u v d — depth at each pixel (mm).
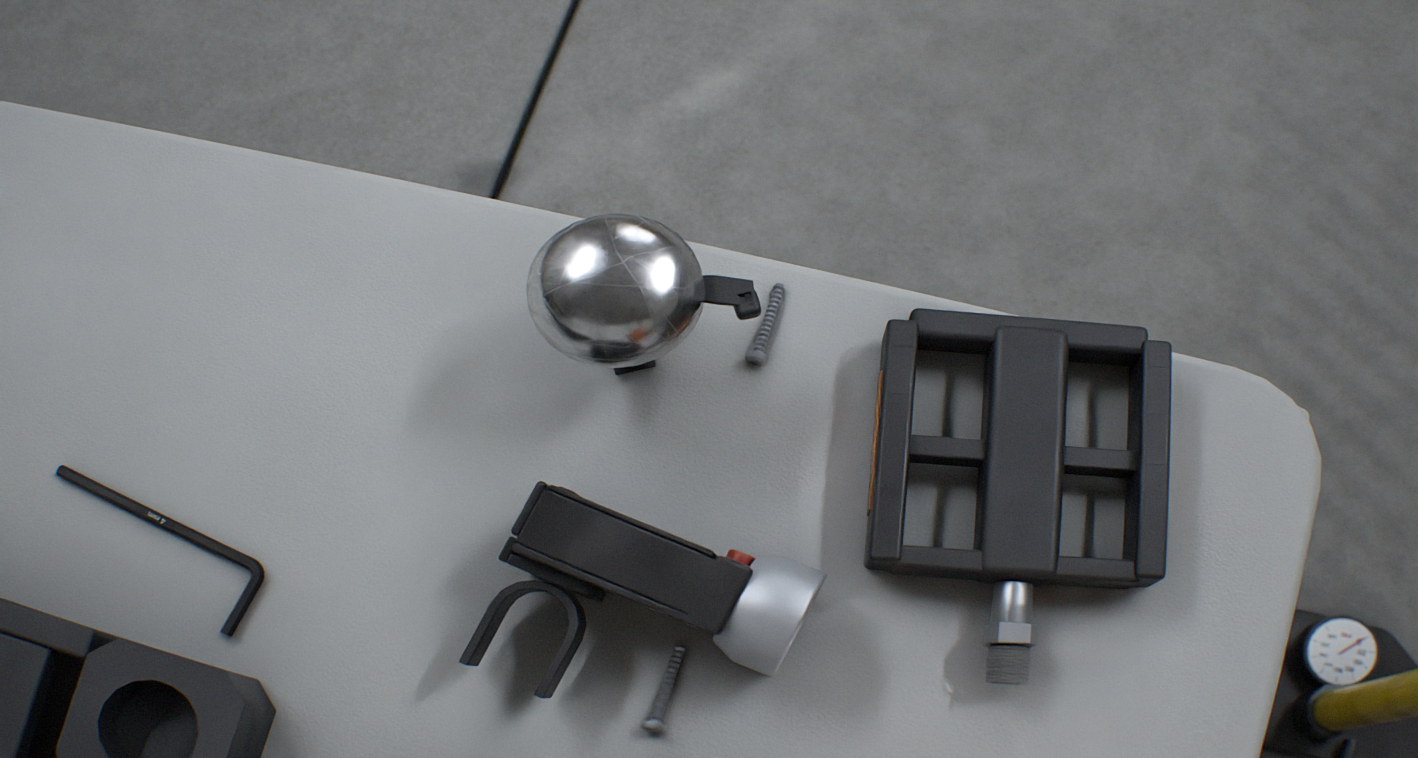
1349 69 1410
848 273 1345
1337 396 1307
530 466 532
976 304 1335
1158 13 1428
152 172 570
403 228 561
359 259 557
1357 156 1381
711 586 481
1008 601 500
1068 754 500
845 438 535
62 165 571
